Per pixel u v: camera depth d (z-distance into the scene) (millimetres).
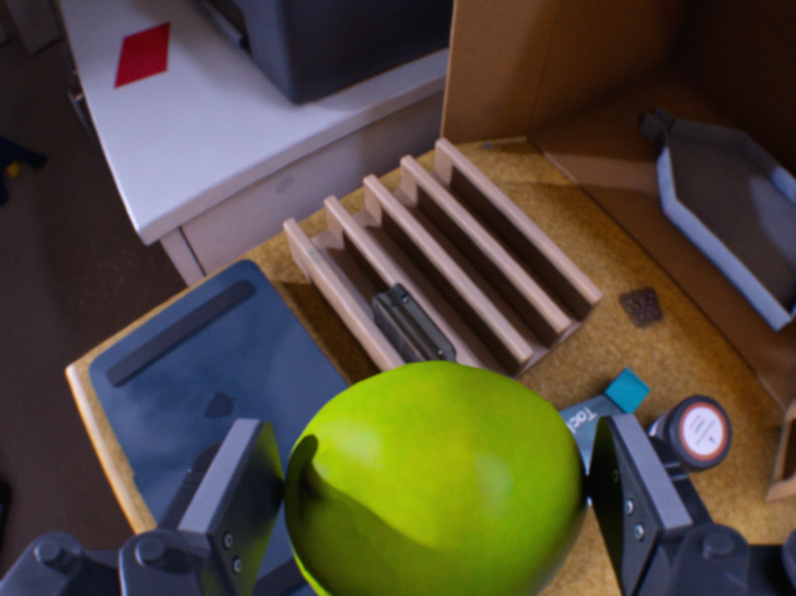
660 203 376
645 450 88
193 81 437
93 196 1323
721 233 361
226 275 309
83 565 60
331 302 307
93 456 967
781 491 248
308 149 412
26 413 995
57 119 1503
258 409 269
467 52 318
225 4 468
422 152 537
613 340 321
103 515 903
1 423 973
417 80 438
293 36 345
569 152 396
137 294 1172
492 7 289
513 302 313
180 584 59
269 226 469
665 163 376
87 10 531
